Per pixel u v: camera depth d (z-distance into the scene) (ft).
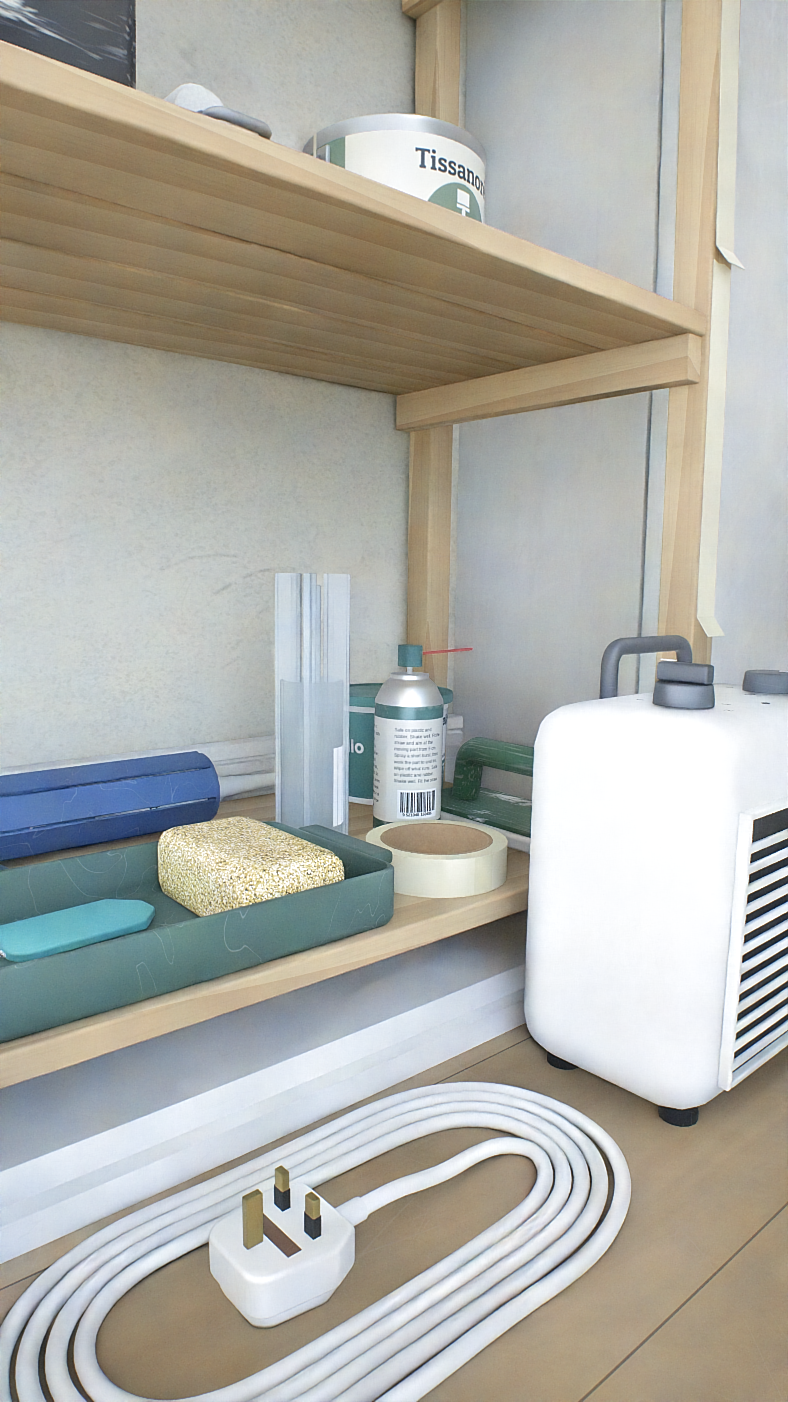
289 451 2.745
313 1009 1.794
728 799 1.469
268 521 2.724
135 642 2.484
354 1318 1.133
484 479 3.127
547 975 1.717
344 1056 1.691
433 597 2.975
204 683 2.642
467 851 2.085
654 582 2.655
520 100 2.868
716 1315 1.168
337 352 2.367
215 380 2.553
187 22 2.367
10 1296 1.184
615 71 2.593
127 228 1.529
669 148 2.494
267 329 2.155
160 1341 1.119
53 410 2.263
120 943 1.317
